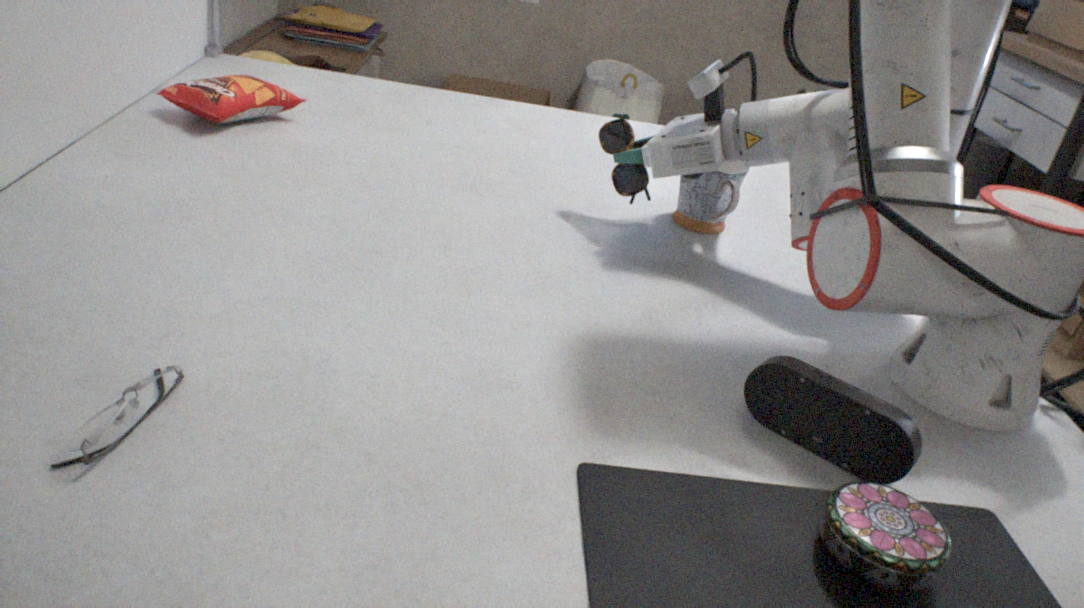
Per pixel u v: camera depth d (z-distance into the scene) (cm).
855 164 80.1
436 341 83.6
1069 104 239.3
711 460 74.1
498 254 103.3
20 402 65.8
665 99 363.6
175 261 88.8
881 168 78.2
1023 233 79.4
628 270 105.5
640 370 85.2
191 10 146.5
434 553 59.3
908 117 78.7
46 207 94.5
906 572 60.3
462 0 345.4
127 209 97.3
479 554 59.9
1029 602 64.4
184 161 112.2
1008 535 71.1
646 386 82.8
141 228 93.9
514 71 358.5
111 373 70.8
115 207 97.3
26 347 71.9
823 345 96.6
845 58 355.1
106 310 78.7
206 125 125.2
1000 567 67.4
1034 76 257.4
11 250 85.2
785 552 64.8
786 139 101.6
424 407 73.8
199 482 61.5
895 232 76.0
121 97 123.8
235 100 123.1
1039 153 249.4
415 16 348.5
